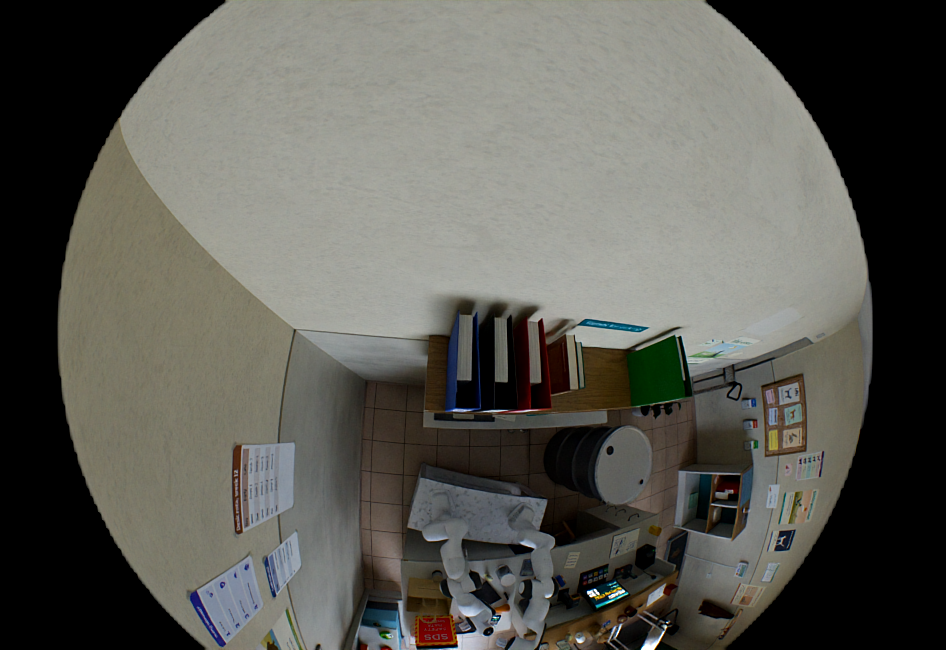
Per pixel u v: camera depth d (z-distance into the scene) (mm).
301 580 625
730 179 189
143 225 169
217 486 376
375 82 162
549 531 1963
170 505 194
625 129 191
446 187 311
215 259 410
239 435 519
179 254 288
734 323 662
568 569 1227
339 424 1465
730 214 246
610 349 1010
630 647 1121
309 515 885
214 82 85
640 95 145
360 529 1694
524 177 288
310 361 1056
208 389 411
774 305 470
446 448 2140
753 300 476
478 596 1094
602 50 112
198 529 249
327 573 896
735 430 1855
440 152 257
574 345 716
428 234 408
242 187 253
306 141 215
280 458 736
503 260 474
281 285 558
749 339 835
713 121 128
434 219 373
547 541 1077
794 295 374
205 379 402
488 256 464
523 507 1447
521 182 296
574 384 674
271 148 209
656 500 2176
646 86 132
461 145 247
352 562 1351
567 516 2037
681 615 1128
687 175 218
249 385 594
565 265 474
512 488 1956
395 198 328
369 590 1470
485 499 1473
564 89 165
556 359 764
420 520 1361
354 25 96
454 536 1018
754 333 748
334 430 1368
